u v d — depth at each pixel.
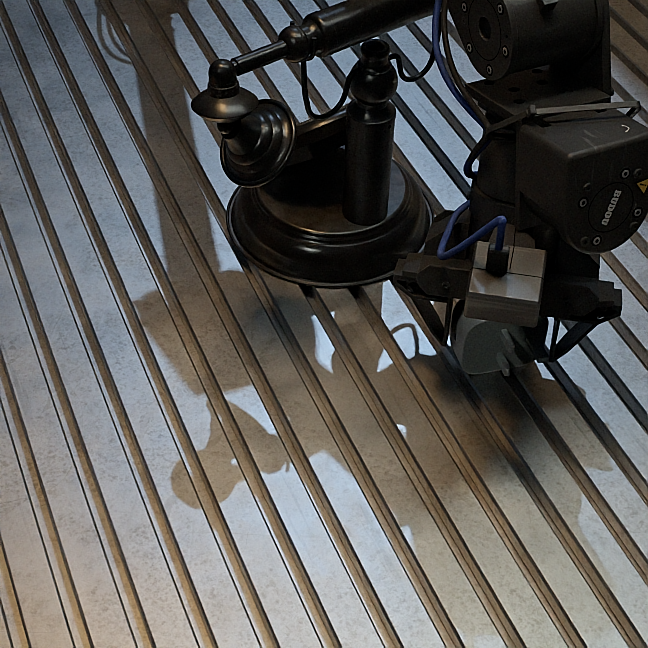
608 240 0.709
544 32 0.694
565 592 0.726
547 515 0.781
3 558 0.747
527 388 0.842
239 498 0.769
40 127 1.039
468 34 0.729
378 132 0.850
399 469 0.789
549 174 0.688
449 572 0.734
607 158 0.679
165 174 0.998
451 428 0.815
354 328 0.879
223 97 0.747
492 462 0.795
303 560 0.737
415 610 0.715
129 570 0.729
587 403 0.835
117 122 1.047
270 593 0.720
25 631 0.699
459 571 0.735
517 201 0.732
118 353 0.855
